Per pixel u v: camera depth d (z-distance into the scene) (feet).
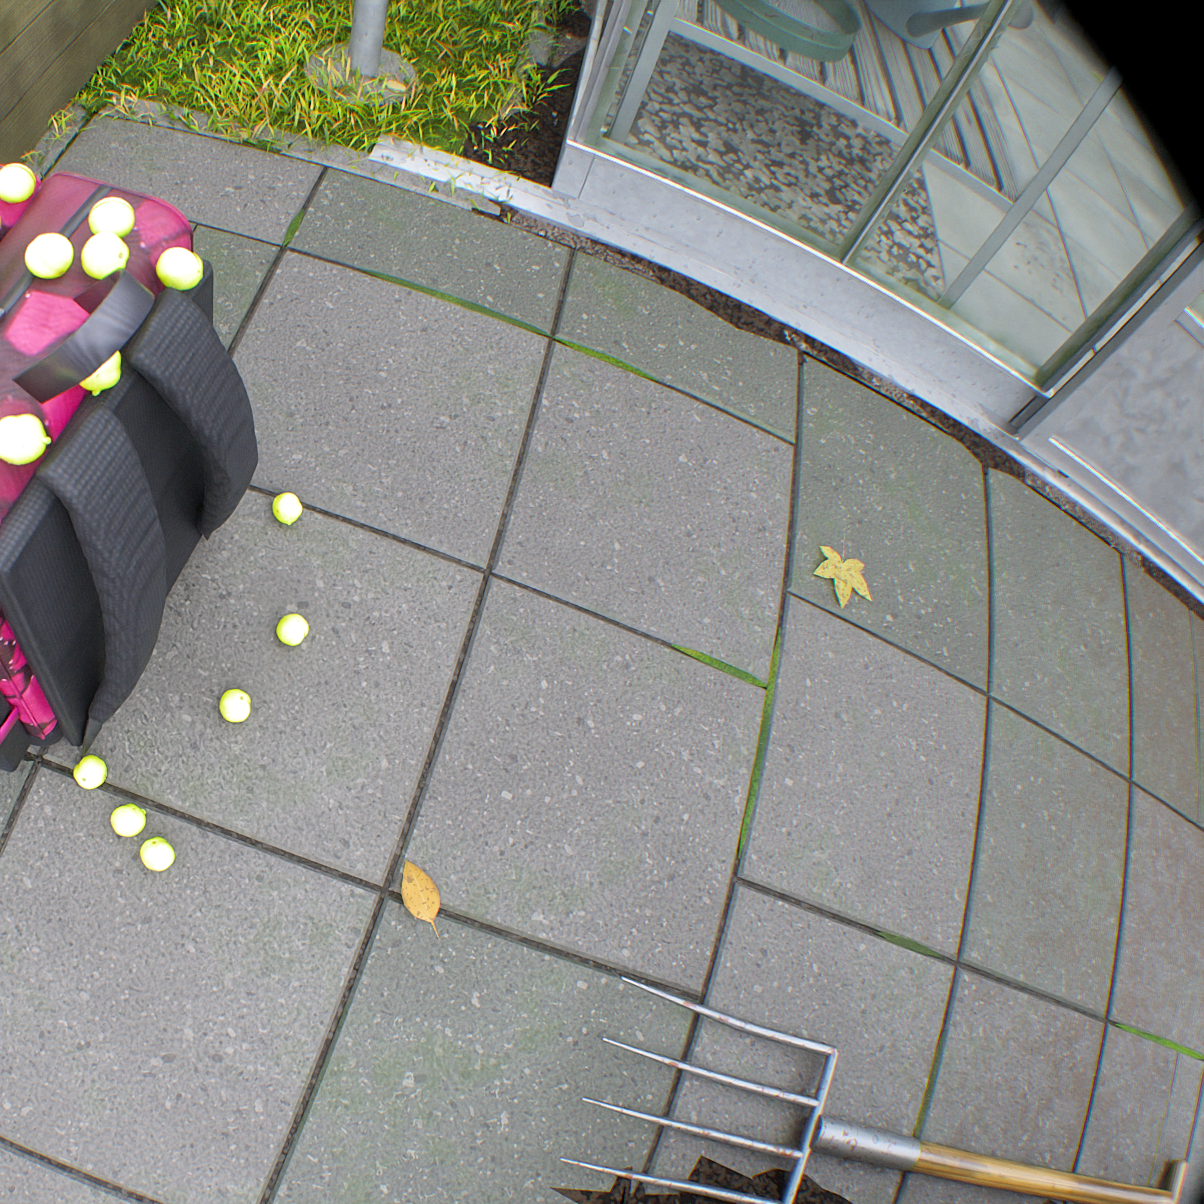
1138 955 2.799
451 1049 2.816
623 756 3.098
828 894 2.940
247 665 3.189
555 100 4.126
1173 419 2.731
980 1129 2.638
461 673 3.191
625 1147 2.708
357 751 3.106
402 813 3.047
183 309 1.962
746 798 3.054
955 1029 2.769
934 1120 2.668
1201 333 2.242
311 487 3.390
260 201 3.826
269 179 3.872
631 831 3.022
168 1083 2.789
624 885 2.969
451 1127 2.743
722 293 3.732
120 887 2.969
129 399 2.025
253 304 3.665
